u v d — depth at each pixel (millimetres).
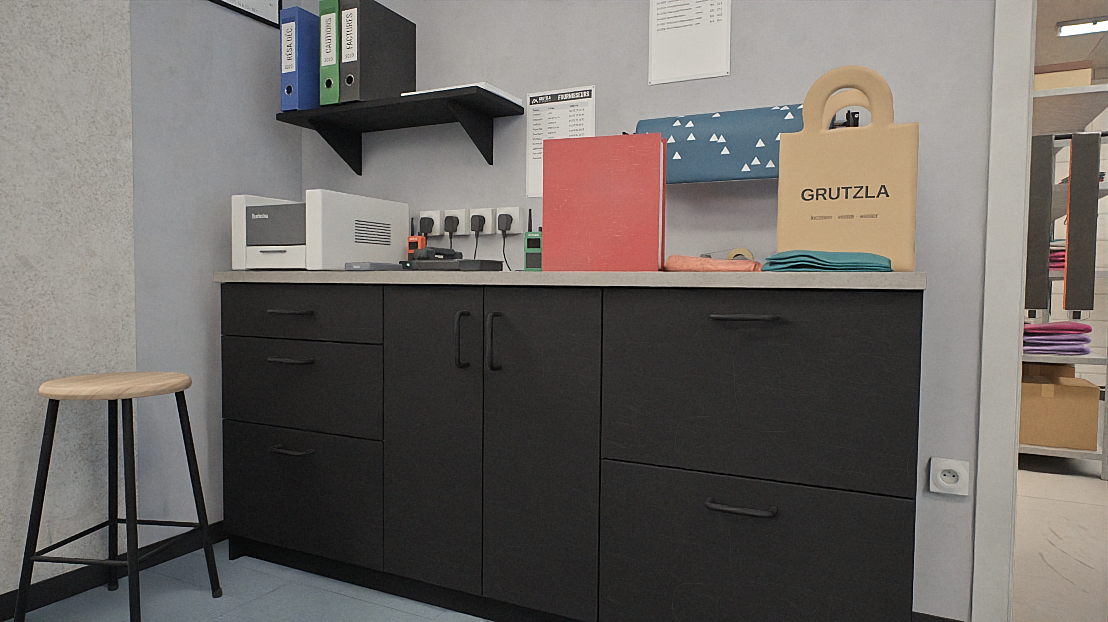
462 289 1740
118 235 2022
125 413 1660
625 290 1546
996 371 1635
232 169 2353
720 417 1461
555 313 1626
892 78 1720
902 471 1310
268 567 2141
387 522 1877
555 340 1629
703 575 1490
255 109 2427
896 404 1311
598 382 1583
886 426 1320
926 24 1683
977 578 1668
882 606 1335
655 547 1537
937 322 1696
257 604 1895
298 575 2085
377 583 1985
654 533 1536
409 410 1829
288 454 1963
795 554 1403
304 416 2001
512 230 2186
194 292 2242
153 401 2131
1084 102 3365
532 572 1680
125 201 2037
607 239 1652
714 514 1475
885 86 1401
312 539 2005
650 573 1544
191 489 2253
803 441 1388
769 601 1430
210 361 2301
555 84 2134
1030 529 2550
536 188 2171
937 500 1711
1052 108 3483
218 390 2331
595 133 2080
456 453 1767
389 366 1854
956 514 1693
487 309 1710
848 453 1352
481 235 2274
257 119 2436
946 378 1692
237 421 2132
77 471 1941
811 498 1385
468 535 1760
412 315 1813
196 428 2263
